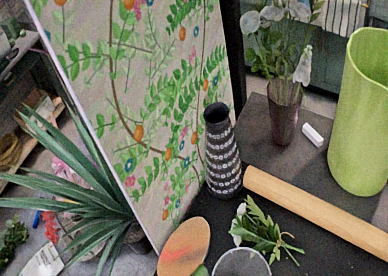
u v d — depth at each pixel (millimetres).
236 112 1461
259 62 915
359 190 921
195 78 1008
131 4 692
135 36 733
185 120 1024
